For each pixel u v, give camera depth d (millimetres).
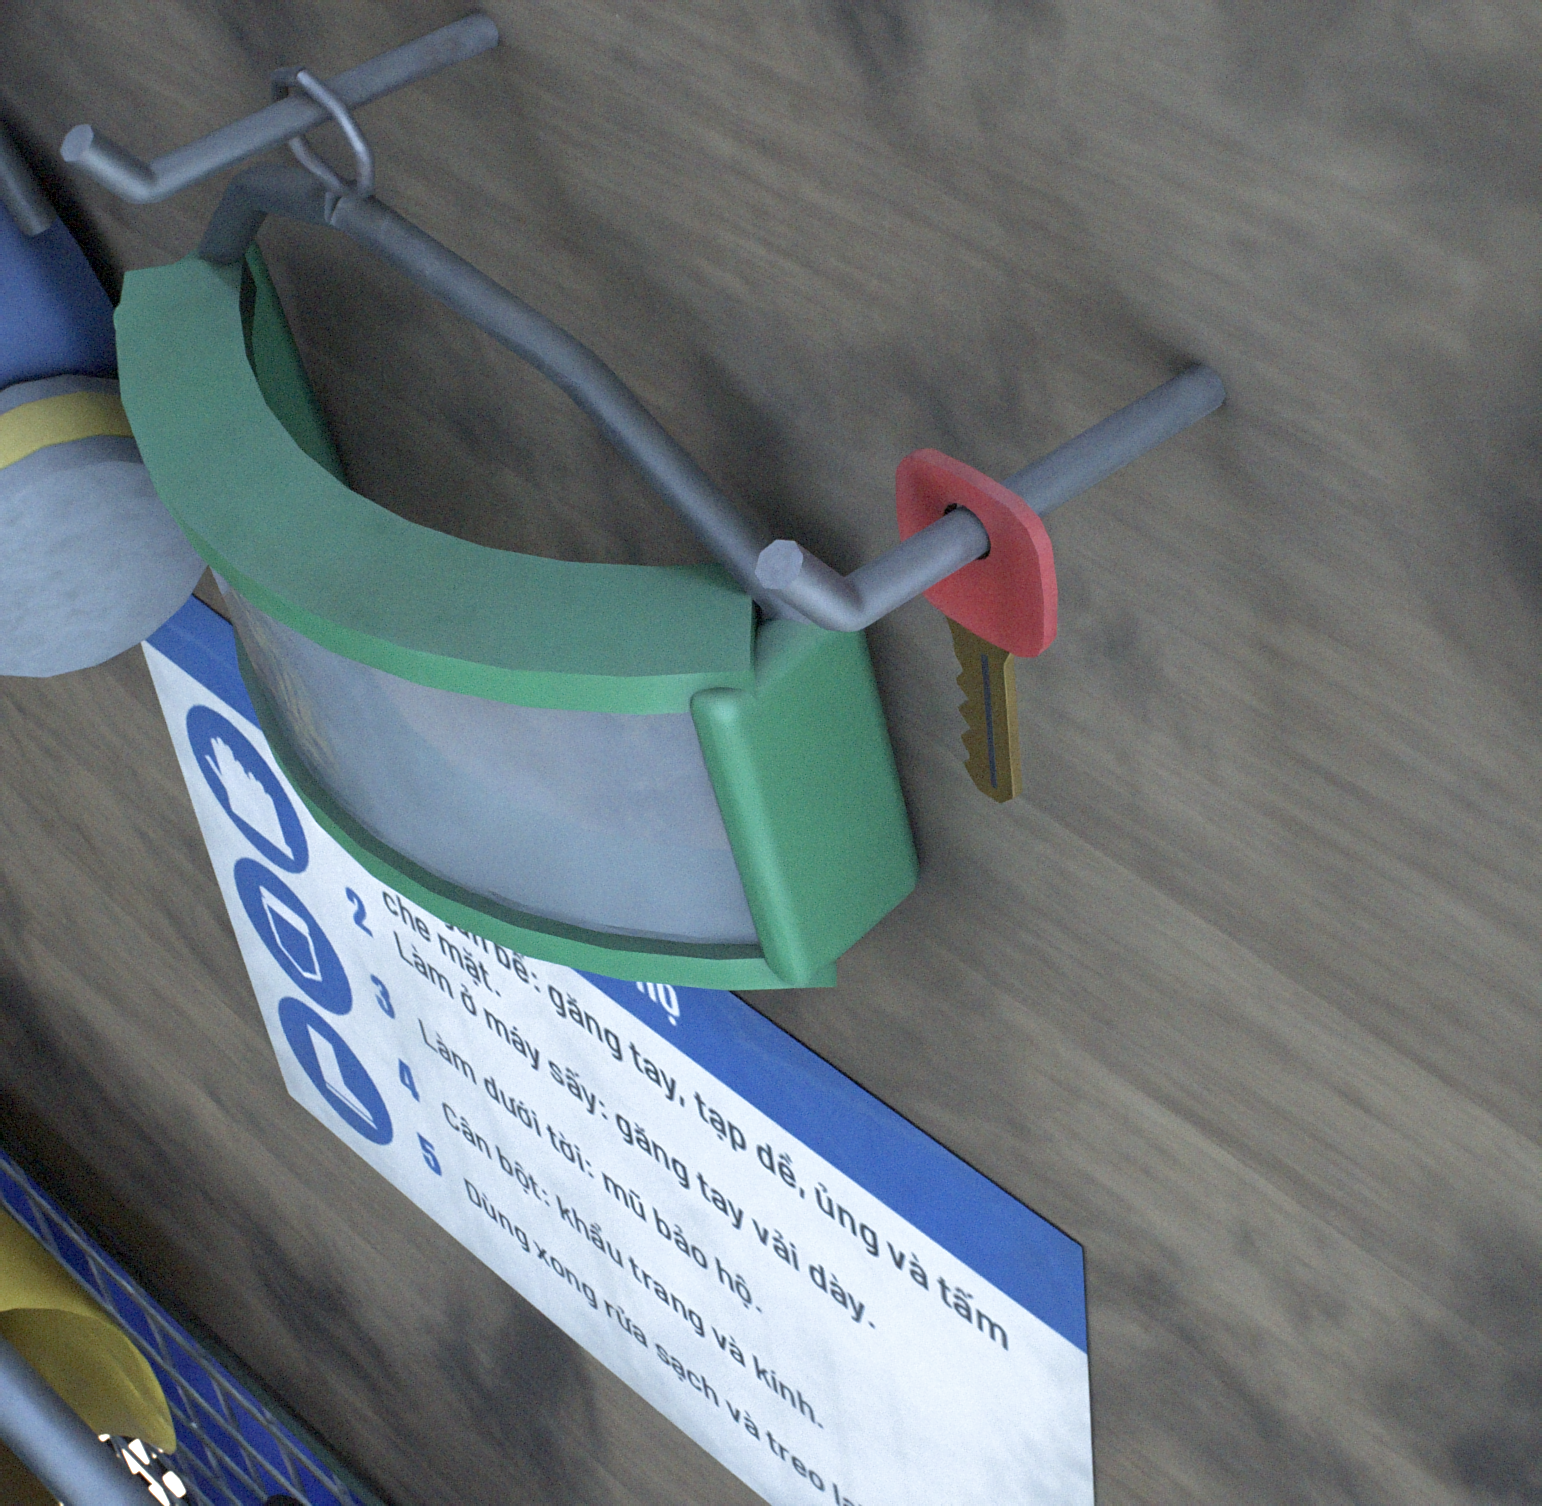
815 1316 647
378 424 568
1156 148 364
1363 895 416
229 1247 1003
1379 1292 470
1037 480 363
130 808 815
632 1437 791
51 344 603
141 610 626
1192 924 453
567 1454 844
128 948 893
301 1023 803
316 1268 933
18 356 602
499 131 477
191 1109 940
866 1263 611
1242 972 450
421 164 501
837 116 408
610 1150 683
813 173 420
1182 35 349
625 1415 785
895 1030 546
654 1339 732
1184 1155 493
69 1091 1054
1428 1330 465
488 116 477
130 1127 1014
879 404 440
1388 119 331
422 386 546
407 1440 969
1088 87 367
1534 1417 455
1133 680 430
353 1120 816
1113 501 410
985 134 387
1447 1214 443
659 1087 641
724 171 436
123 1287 1372
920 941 520
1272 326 366
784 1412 694
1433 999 417
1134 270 380
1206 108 353
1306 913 429
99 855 863
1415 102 327
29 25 589
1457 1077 423
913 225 409
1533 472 345
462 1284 827
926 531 357
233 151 437
